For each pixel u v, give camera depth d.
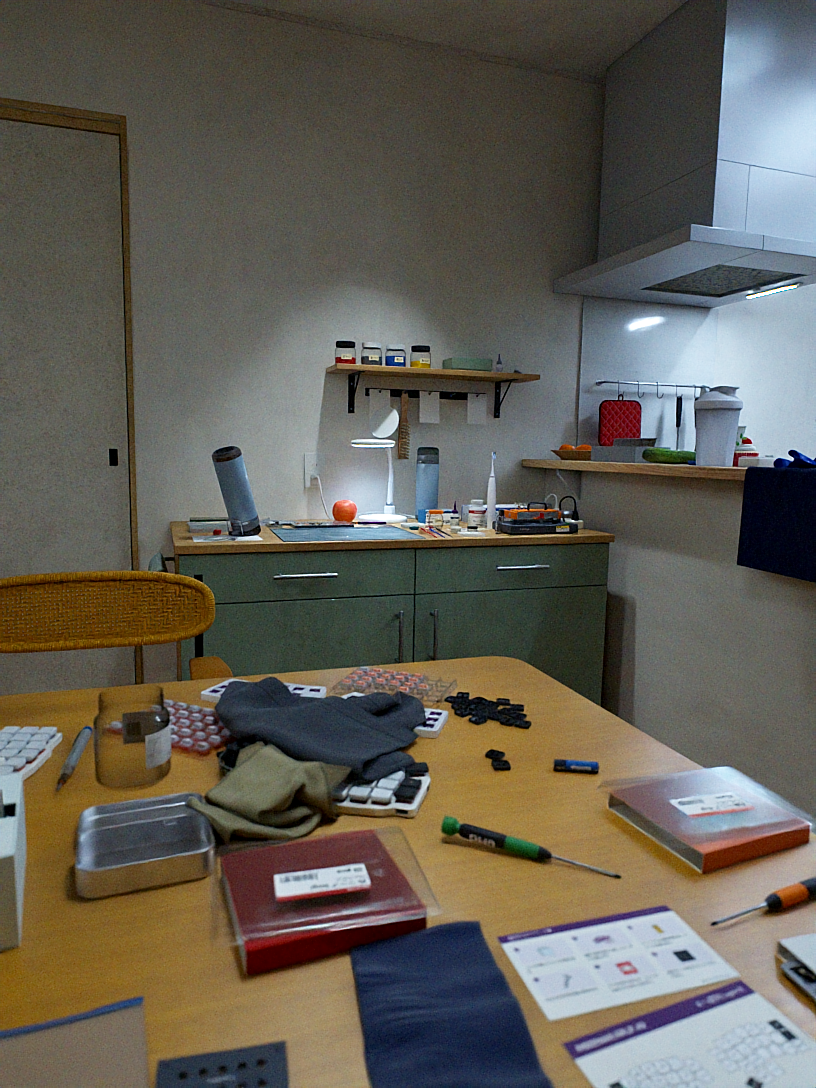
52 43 2.113
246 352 2.398
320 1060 0.371
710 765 1.987
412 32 2.396
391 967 0.436
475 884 0.525
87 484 2.314
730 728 1.913
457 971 0.433
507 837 0.566
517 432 2.749
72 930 0.467
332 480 2.546
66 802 0.633
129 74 2.186
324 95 2.372
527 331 2.709
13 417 2.223
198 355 2.352
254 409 2.430
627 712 2.339
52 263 2.203
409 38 2.427
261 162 2.337
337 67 2.374
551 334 2.742
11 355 2.200
